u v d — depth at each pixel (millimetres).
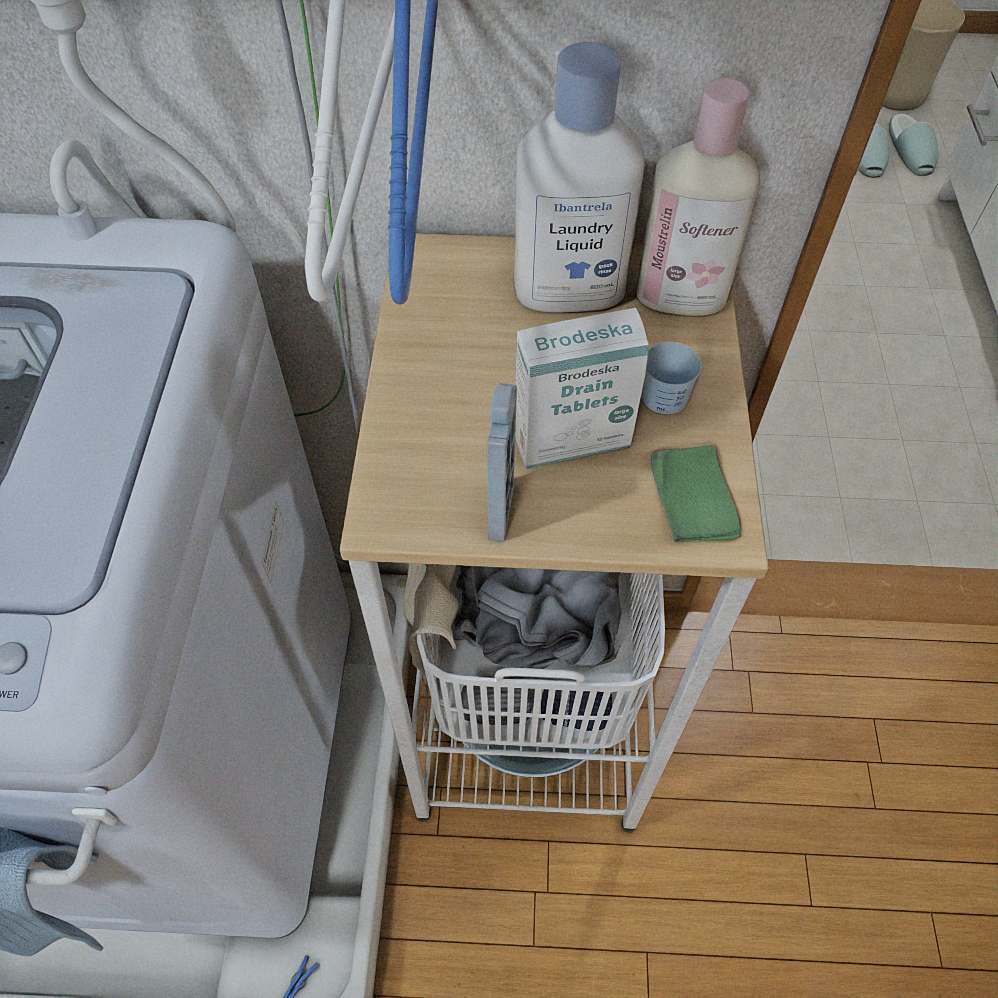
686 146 801
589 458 822
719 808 1498
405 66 515
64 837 845
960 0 2709
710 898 1422
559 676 997
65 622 675
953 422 1946
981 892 1429
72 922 1261
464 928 1397
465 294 936
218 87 874
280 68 855
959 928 1401
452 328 910
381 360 886
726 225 823
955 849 1465
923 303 2142
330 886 1399
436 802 1447
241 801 972
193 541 793
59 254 878
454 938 1389
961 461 1889
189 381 801
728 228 826
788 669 1633
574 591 1215
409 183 590
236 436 899
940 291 2164
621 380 747
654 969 1367
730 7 789
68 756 657
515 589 1232
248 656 975
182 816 824
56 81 877
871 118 858
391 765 1444
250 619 976
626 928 1398
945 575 1737
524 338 720
